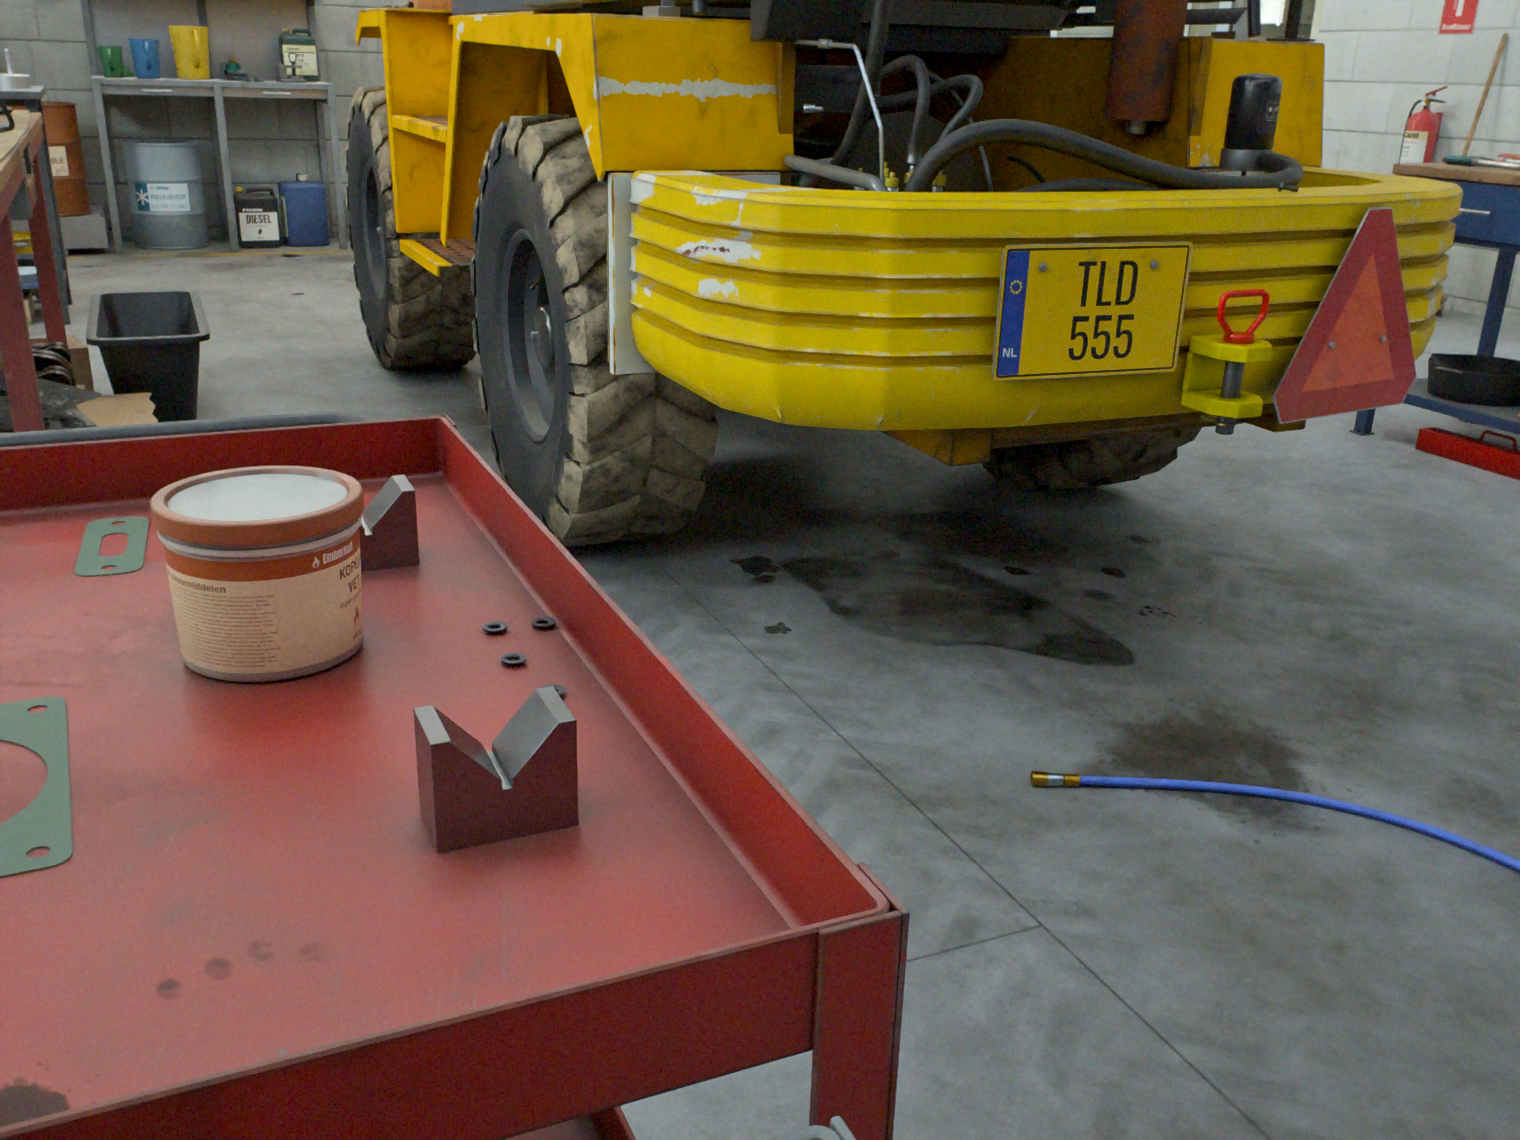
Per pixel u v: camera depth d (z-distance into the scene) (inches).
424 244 167.06
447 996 18.70
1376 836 83.83
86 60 301.57
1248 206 88.26
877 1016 18.10
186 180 301.50
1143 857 80.78
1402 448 171.79
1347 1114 61.39
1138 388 90.00
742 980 17.09
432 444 41.20
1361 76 287.62
